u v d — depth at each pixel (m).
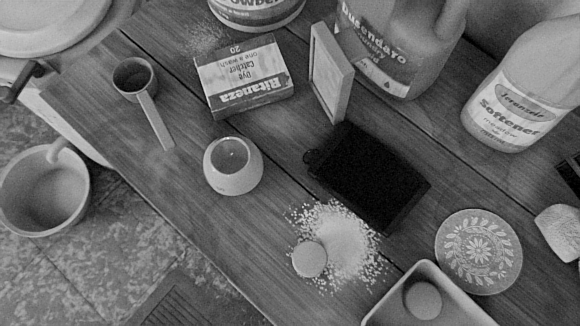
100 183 1.392
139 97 0.602
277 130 0.620
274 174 0.600
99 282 1.298
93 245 1.332
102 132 0.626
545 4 0.551
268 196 0.591
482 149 0.604
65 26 0.834
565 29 0.414
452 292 0.518
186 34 0.672
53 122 1.043
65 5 0.845
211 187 0.597
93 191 1.384
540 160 0.597
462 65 0.645
